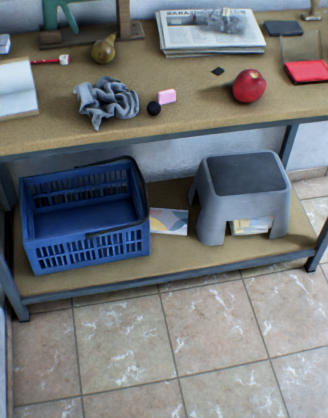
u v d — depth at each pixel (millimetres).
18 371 1590
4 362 1532
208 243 1727
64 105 1129
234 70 1231
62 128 1076
